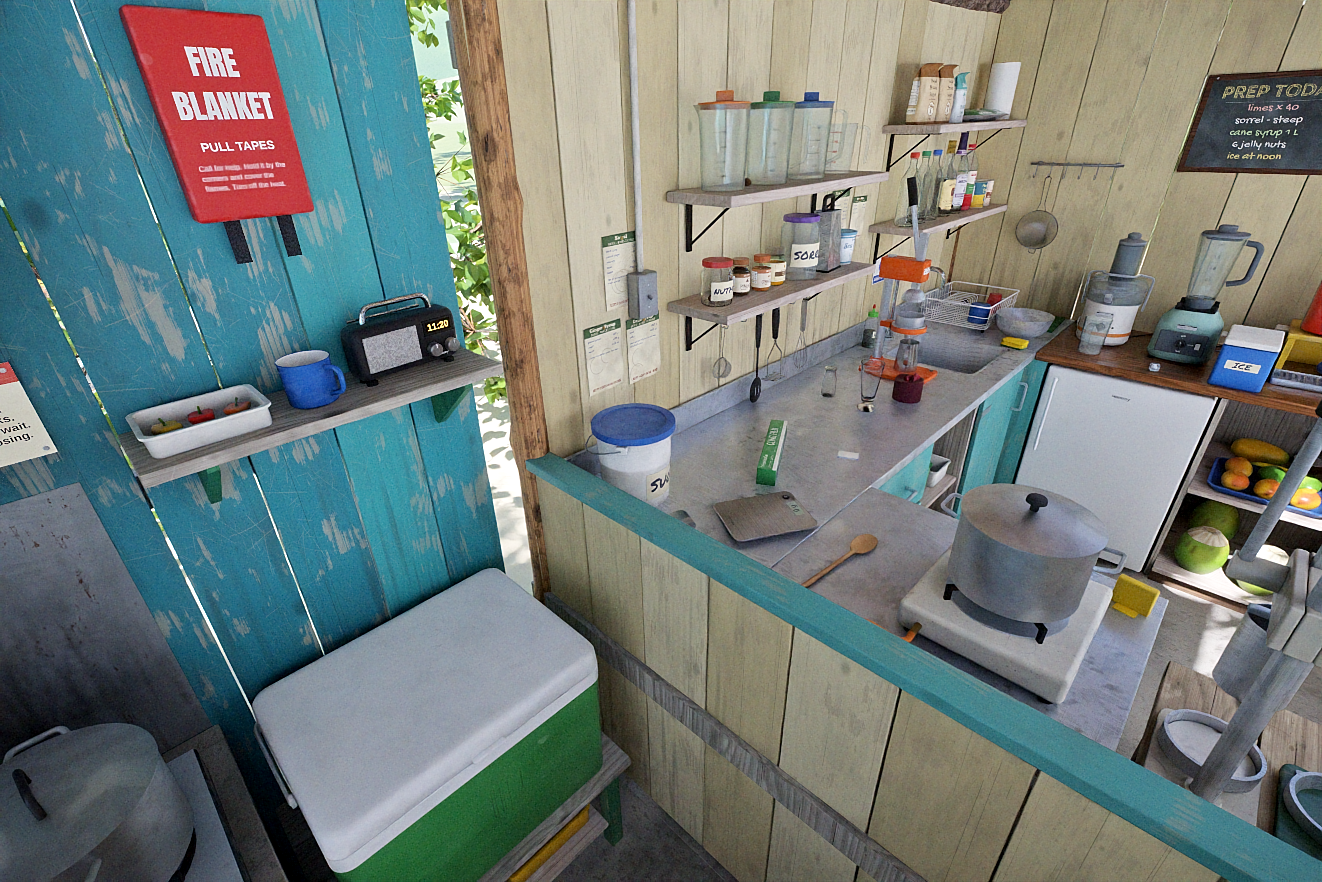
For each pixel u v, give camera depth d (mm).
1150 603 1205
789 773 1283
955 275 3268
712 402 2066
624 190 1543
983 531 1051
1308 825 967
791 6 1766
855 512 1567
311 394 1077
